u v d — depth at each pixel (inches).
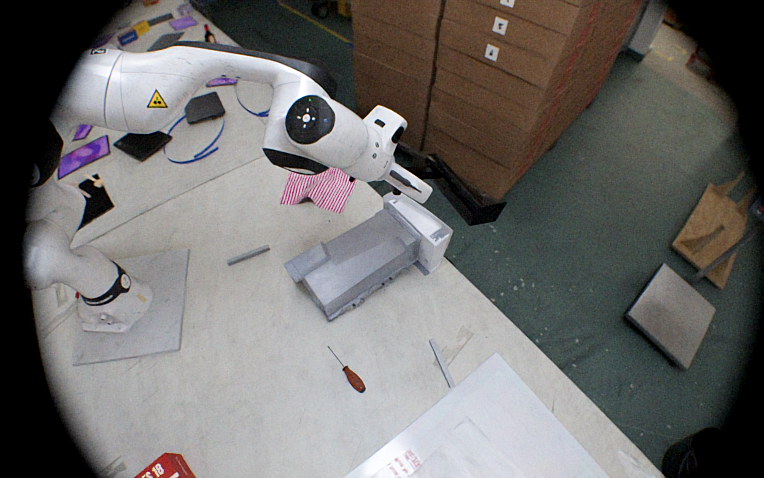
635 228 83.32
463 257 74.57
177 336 31.89
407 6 60.41
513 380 31.99
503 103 61.18
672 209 88.88
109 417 27.26
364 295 34.80
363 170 20.49
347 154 18.09
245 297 35.50
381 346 33.43
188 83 16.07
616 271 75.02
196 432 27.63
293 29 139.04
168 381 29.88
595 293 71.29
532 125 60.14
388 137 20.79
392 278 36.05
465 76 62.62
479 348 33.92
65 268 22.75
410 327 34.76
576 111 94.83
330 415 29.50
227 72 17.69
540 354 33.89
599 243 79.49
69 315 32.40
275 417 29.03
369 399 30.52
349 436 28.61
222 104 53.99
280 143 18.39
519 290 70.61
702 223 83.61
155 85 14.73
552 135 84.50
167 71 15.01
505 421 29.78
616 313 68.72
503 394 31.18
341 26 142.61
